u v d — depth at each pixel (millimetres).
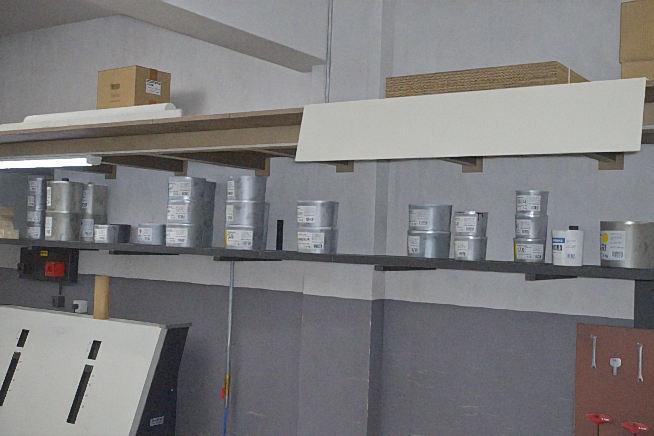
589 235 3319
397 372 3797
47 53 5447
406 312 3786
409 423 3748
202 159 3913
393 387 3805
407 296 3787
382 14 3809
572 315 3342
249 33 3441
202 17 3219
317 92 3997
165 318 4687
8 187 5369
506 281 3513
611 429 3204
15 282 5521
